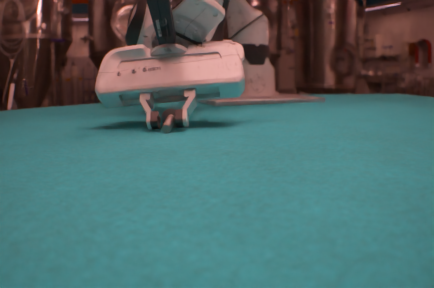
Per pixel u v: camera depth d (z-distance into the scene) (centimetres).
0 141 37.5
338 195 18.6
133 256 12.4
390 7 775.8
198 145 33.2
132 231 14.6
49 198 18.5
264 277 11.0
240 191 19.8
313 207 17.0
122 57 45.0
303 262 11.9
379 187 19.6
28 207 17.0
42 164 26.3
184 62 44.3
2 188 20.0
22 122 56.2
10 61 326.8
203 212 16.7
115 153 30.2
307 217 15.8
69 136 39.8
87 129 45.3
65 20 358.0
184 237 14.1
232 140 35.4
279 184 20.9
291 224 15.1
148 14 47.5
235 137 37.1
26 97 360.5
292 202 17.8
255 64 87.3
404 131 39.8
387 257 11.7
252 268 11.6
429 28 677.7
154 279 10.9
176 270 11.5
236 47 46.6
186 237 14.1
